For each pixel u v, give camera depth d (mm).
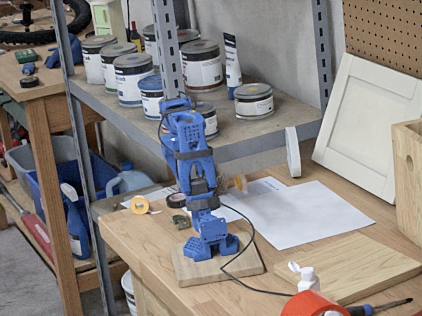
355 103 2424
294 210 2286
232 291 1983
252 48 3043
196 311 1929
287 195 2365
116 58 2928
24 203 4327
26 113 3473
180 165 2088
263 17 2927
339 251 2043
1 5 4514
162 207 2389
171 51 2417
